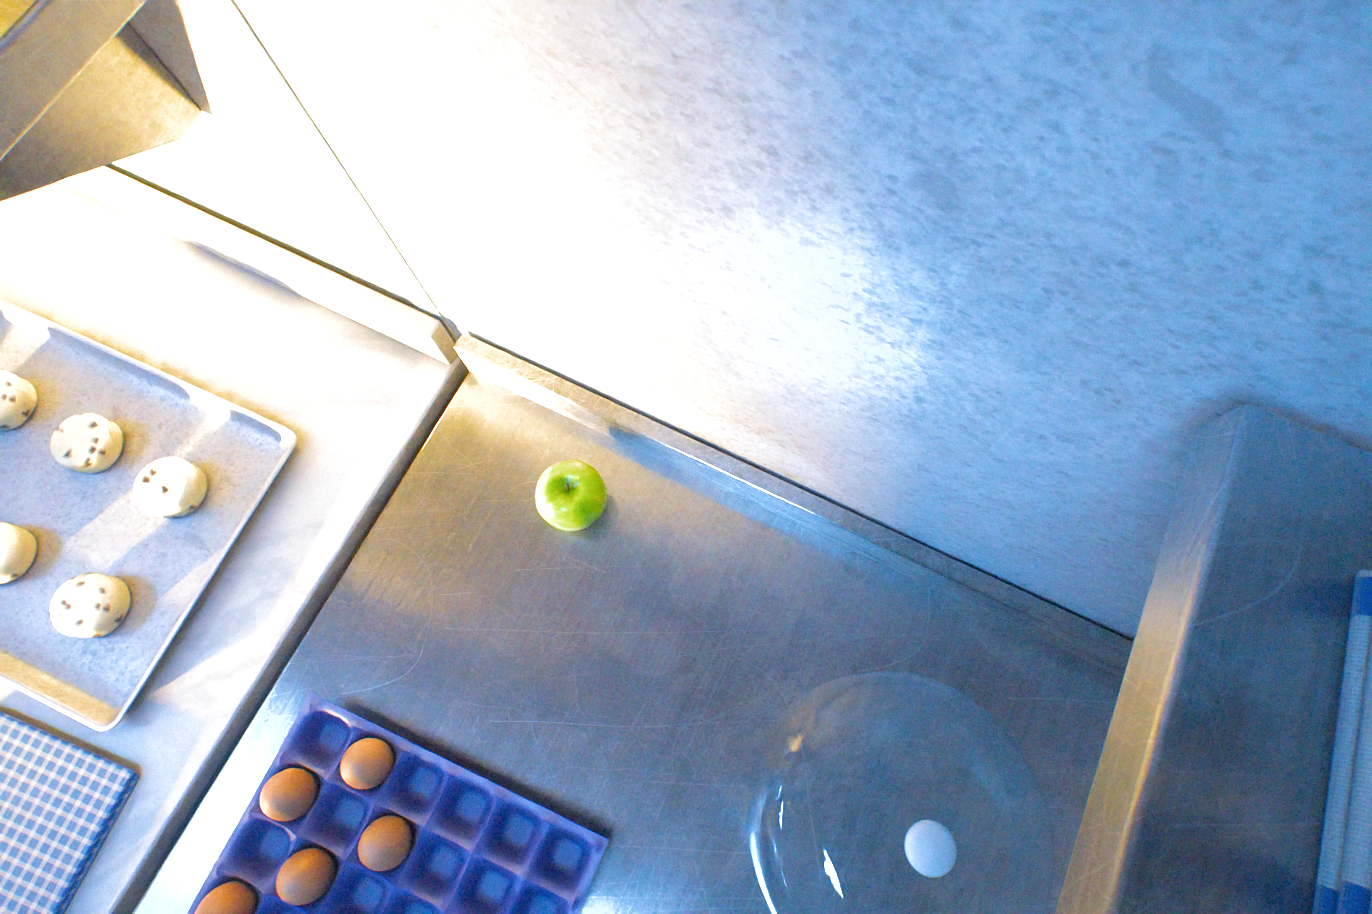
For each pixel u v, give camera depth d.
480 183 0.479
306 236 0.740
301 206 0.669
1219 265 0.277
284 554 0.762
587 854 0.667
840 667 0.734
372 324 0.817
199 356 0.826
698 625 0.745
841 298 0.410
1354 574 0.282
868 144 0.302
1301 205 0.242
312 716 0.695
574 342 0.663
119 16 0.393
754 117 0.317
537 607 0.748
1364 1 0.186
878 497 0.664
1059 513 0.526
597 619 0.745
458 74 0.385
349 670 0.728
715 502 0.783
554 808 0.693
